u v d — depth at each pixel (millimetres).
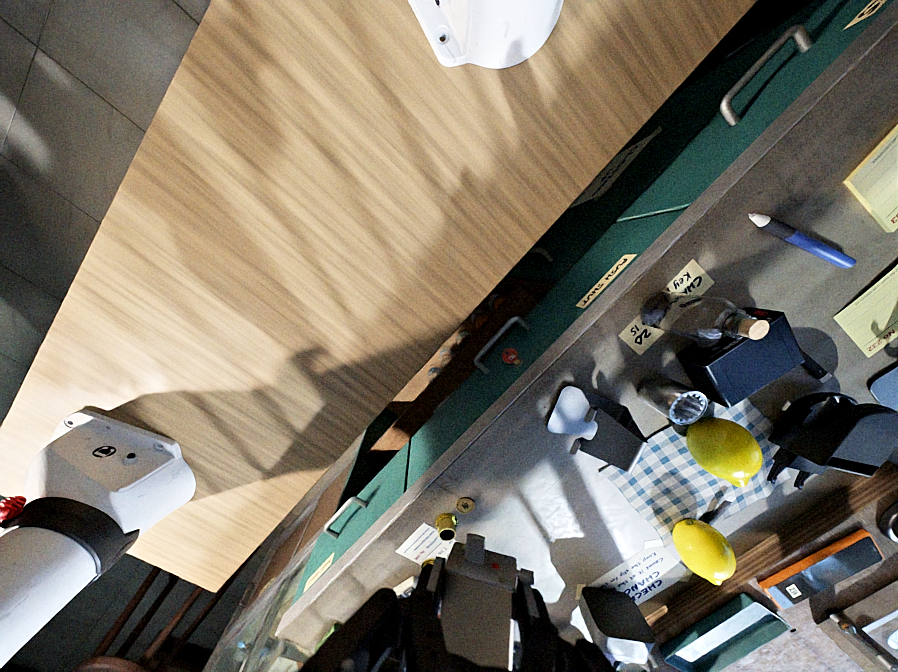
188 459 473
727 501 386
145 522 416
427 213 368
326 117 332
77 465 390
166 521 513
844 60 256
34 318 1180
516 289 766
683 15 313
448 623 169
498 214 371
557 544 413
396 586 427
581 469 372
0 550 305
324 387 440
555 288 454
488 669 113
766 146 266
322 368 430
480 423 363
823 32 317
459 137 343
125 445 442
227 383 433
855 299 311
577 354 320
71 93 953
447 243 380
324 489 1340
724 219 280
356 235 373
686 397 309
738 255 292
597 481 379
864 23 273
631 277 304
